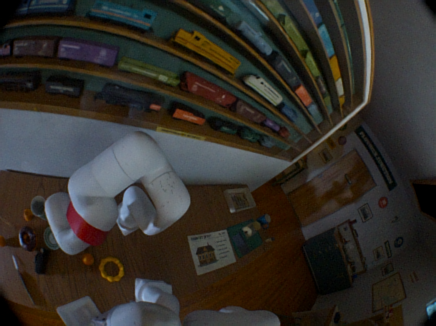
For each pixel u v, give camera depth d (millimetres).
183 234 704
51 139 277
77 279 254
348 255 2020
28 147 216
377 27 360
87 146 392
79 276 268
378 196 1854
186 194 303
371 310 600
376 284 1017
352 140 2400
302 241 2806
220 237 830
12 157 164
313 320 1108
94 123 343
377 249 1591
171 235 660
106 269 370
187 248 668
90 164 183
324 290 1871
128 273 421
